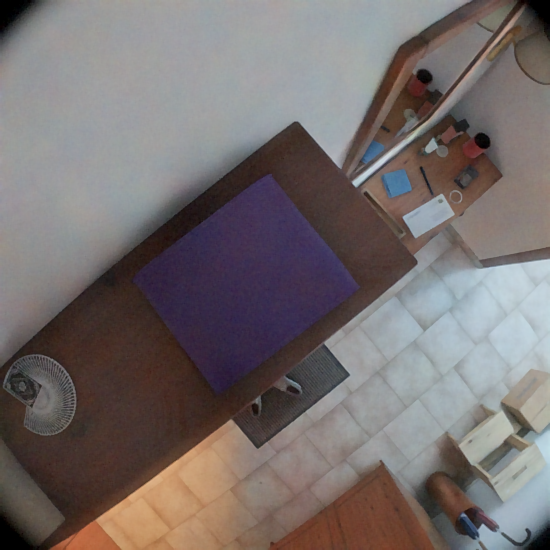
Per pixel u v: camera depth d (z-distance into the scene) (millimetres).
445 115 1501
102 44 157
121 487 386
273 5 215
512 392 2111
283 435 2138
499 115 1254
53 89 159
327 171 410
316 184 409
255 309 357
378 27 341
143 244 406
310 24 262
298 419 2144
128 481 387
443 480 2000
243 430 2137
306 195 408
